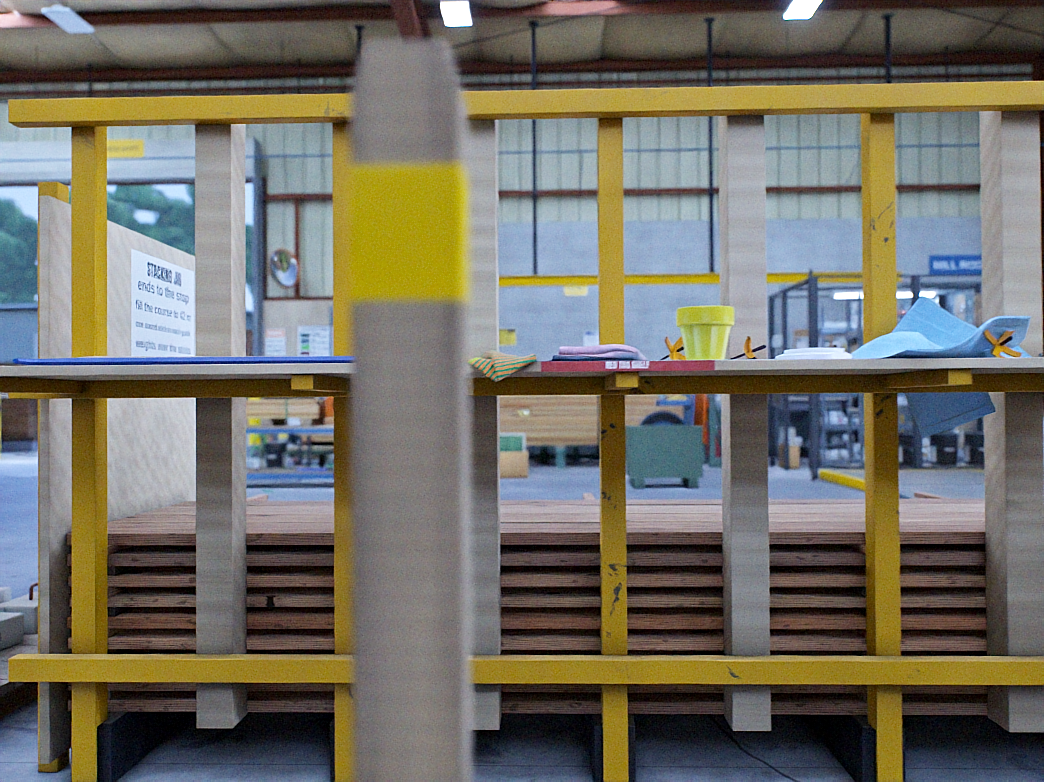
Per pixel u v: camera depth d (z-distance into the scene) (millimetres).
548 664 1857
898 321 9890
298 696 2042
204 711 1920
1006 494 1870
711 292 13545
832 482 9186
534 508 2454
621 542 1895
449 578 501
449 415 502
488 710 1900
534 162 12221
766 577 1884
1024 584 1867
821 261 13496
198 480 1926
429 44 505
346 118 1896
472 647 1903
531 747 2165
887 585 1876
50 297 1978
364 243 504
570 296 13614
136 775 2017
